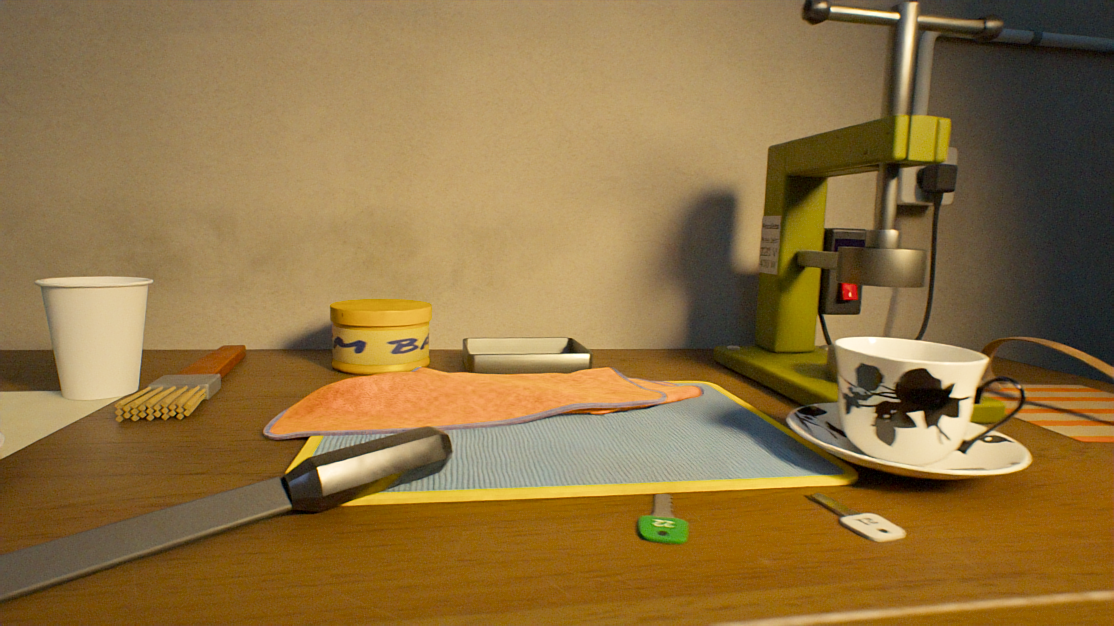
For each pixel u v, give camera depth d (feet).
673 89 2.390
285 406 1.537
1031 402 1.817
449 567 0.838
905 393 1.159
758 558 0.888
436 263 2.304
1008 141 2.693
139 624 0.702
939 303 2.727
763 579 0.834
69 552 0.780
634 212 2.420
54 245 2.066
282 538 0.899
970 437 1.322
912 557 0.905
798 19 2.449
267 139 2.146
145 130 2.074
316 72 2.149
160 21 2.045
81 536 0.798
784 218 2.083
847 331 2.658
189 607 0.734
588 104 2.337
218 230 2.152
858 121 2.550
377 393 1.454
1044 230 2.782
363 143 2.206
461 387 1.520
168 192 2.109
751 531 0.969
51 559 0.768
